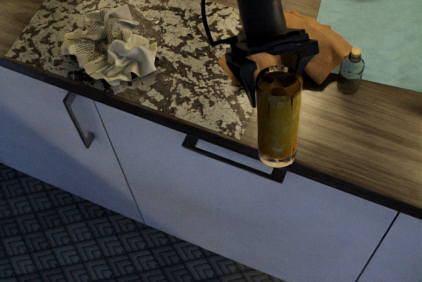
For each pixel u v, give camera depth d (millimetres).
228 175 1181
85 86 1061
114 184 1540
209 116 1017
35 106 1307
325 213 1142
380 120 998
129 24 1091
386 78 1036
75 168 1566
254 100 839
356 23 1097
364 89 1029
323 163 966
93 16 1116
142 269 1826
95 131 1281
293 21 1016
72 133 1352
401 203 930
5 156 1769
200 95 1038
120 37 1073
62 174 1667
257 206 1256
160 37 1103
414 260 1156
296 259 1443
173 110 1026
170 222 1616
